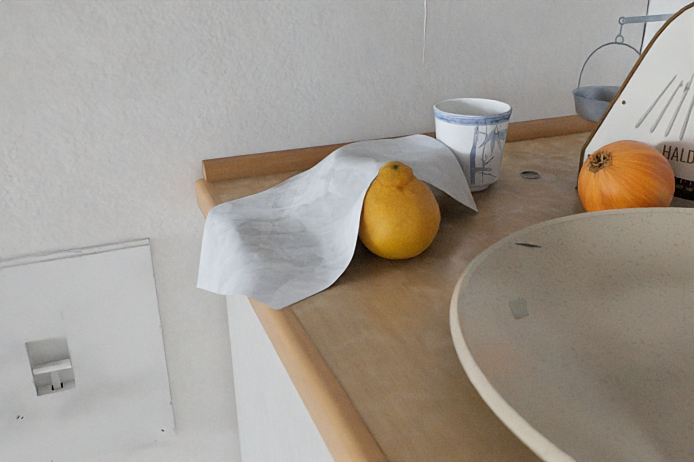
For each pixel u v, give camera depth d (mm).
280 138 789
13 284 724
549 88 902
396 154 674
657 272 506
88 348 782
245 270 561
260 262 566
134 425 842
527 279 473
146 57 703
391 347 451
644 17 684
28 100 678
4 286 722
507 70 868
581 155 710
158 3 688
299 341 458
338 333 467
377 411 391
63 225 736
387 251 552
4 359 751
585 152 708
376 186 550
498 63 859
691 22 600
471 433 373
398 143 705
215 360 869
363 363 434
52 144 701
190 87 730
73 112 697
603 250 517
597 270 502
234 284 555
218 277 618
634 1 900
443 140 699
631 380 395
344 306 501
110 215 750
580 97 720
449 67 836
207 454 920
